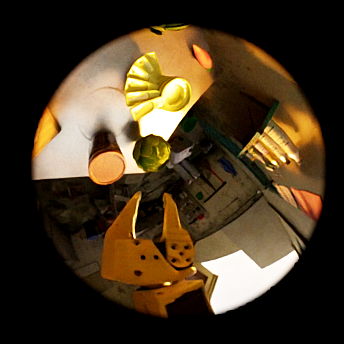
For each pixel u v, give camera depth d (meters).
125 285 0.602
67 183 0.496
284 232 1.231
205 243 3.178
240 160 1.654
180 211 3.511
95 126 0.128
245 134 0.580
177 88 0.130
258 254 1.706
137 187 1.856
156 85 0.102
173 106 0.152
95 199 1.064
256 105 0.226
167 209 0.089
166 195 0.111
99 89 0.075
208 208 2.899
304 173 0.148
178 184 3.503
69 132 0.078
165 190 3.393
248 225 2.267
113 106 0.129
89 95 0.067
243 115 0.386
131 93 0.085
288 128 0.144
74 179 0.578
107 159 0.127
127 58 0.054
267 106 0.173
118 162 0.152
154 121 0.250
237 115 0.441
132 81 0.074
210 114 0.780
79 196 0.739
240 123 0.501
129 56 0.052
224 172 2.600
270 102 0.143
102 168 0.129
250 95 0.203
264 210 1.976
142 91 0.092
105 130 0.157
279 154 0.230
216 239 2.921
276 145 0.225
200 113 0.955
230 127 0.711
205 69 0.161
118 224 0.053
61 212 0.459
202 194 2.955
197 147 2.515
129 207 0.074
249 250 2.022
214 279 2.259
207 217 2.915
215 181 2.764
